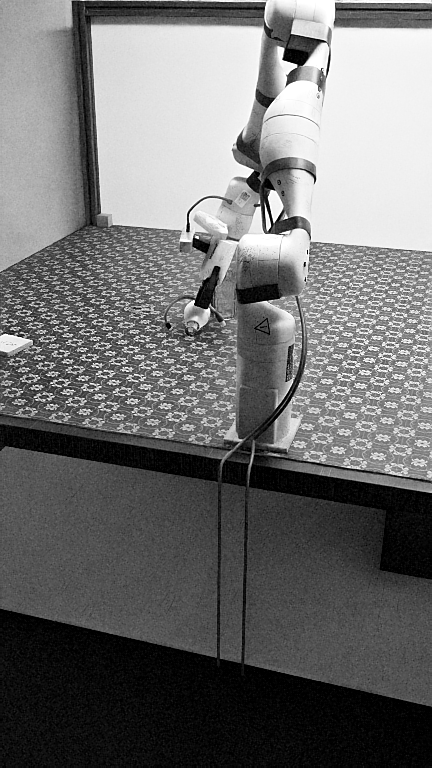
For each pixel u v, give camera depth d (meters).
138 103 2.463
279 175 1.238
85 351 1.686
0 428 1.407
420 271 2.210
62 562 1.828
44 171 2.779
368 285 2.096
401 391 1.522
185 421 1.407
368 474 1.258
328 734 1.694
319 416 1.428
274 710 1.751
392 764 1.629
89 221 2.628
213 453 1.314
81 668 1.857
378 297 2.011
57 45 2.585
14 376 1.571
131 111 2.479
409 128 2.267
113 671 1.850
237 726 1.711
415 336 1.776
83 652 1.903
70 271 2.187
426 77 2.202
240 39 2.302
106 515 1.997
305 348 1.264
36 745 1.664
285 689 1.805
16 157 2.791
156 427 1.386
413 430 1.383
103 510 2.017
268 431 1.310
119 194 2.601
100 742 1.672
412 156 2.295
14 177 2.825
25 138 2.752
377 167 2.335
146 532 1.934
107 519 1.982
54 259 2.288
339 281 2.125
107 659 1.883
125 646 1.922
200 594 1.733
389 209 2.373
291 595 1.732
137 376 1.575
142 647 1.919
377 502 1.247
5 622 1.993
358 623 1.655
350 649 1.588
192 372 1.594
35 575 1.786
